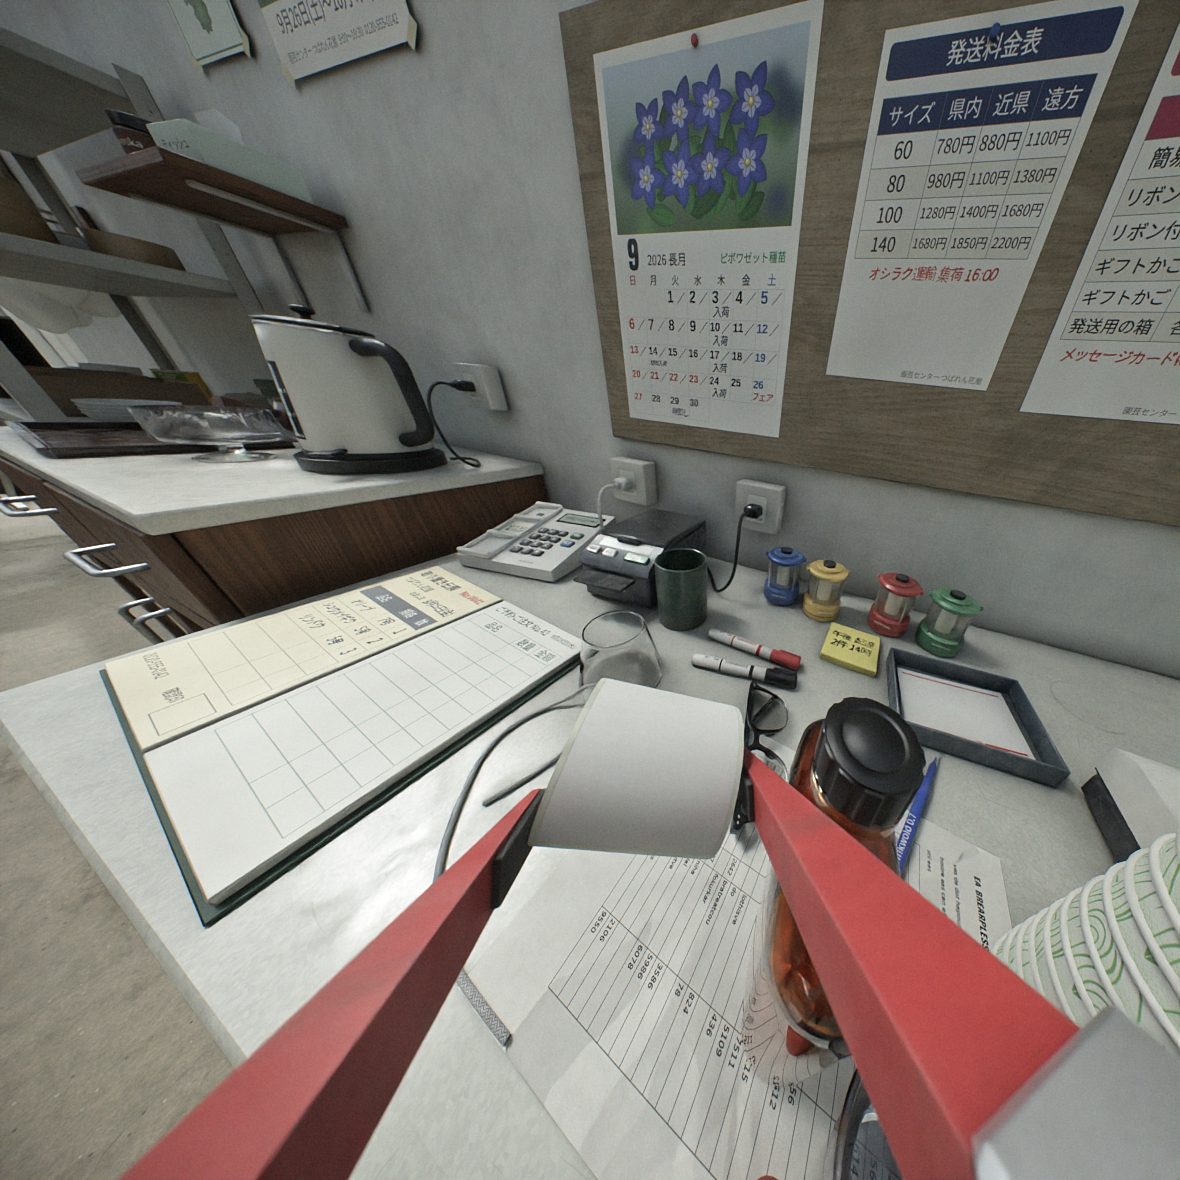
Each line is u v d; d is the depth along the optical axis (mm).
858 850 65
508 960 173
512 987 165
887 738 92
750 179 376
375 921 180
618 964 175
